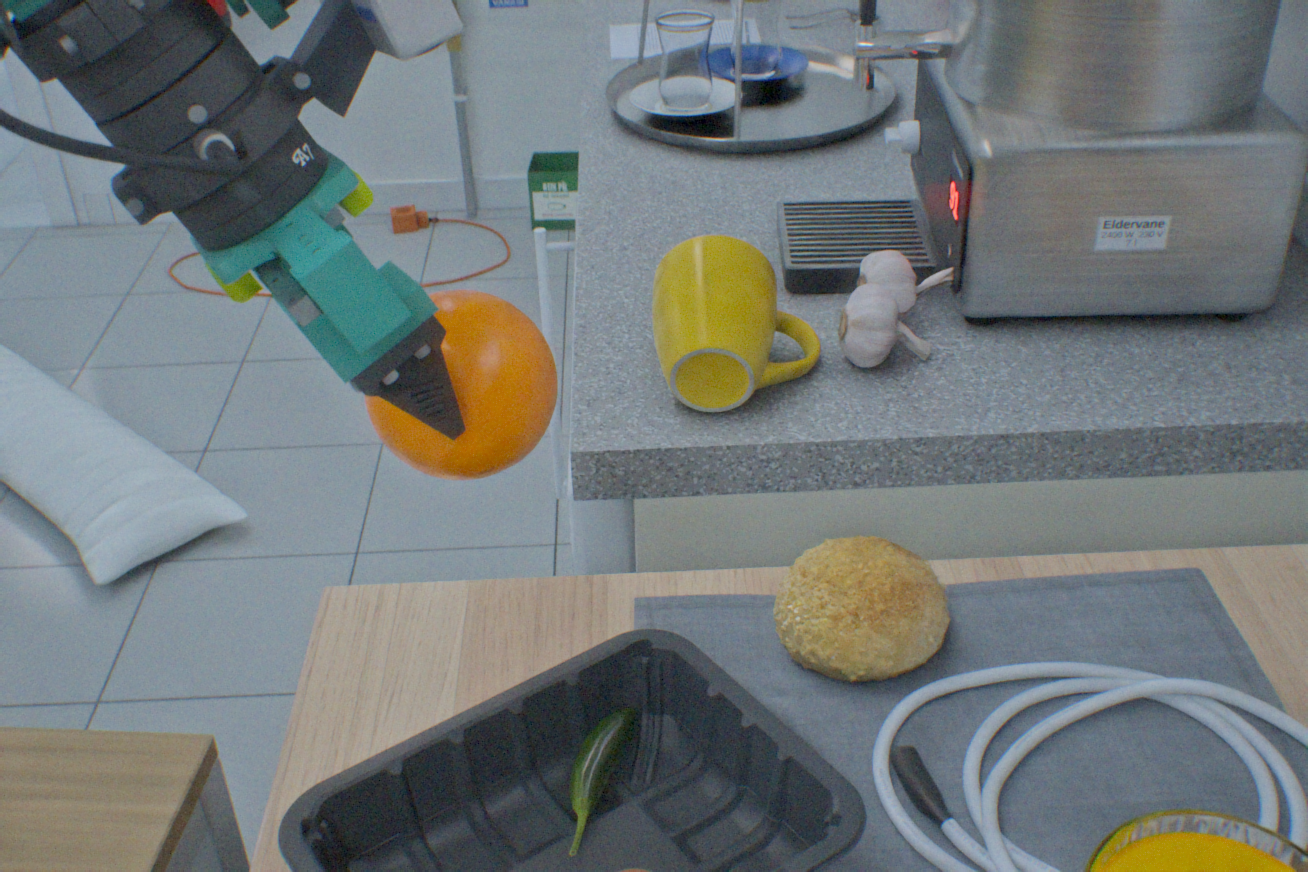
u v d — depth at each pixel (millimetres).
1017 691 757
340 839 652
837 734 732
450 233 3361
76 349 2933
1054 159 956
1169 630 795
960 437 919
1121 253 993
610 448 918
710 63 1515
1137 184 965
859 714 742
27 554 2339
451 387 511
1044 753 719
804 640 758
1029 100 974
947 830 667
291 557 2309
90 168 3397
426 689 775
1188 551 856
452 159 3412
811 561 778
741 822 686
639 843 672
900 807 681
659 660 720
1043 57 953
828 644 750
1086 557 854
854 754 722
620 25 1699
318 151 500
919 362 999
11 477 2424
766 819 674
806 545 964
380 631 817
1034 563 851
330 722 756
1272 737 723
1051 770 709
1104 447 927
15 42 420
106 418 2522
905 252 1092
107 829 700
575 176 3277
